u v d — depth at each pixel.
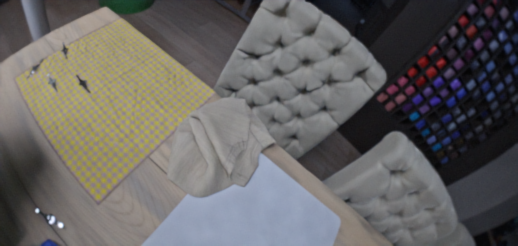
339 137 1.762
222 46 1.912
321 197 0.482
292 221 0.422
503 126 0.545
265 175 0.468
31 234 0.249
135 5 1.758
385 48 1.146
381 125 1.420
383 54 1.178
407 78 1.141
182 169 0.412
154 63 0.551
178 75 0.553
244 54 0.774
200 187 0.393
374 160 0.455
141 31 1.712
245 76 0.817
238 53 0.773
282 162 0.506
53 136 0.364
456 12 0.629
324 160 1.558
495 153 0.641
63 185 0.325
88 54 0.500
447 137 1.011
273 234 0.394
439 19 0.759
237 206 0.410
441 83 0.921
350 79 0.619
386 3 2.536
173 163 0.408
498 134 0.596
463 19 0.605
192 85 0.548
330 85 0.698
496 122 0.599
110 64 0.506
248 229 0.388
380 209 0.472
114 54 0.527
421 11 0.830
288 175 0.490
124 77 0.498
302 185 0.486
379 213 0.475
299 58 0.676
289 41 0.666
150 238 0.327
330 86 0.696
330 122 0.727
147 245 0.318
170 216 0.361
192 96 0.530
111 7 1.705
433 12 0.769
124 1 1.669
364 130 1.554
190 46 1.781
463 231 0.316
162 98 0.500
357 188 0.480
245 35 0.722
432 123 1.082
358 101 0.626
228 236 0.370
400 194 0.415
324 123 0.744
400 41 1.042
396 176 0.432
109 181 0.362
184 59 1.676
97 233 0.303
